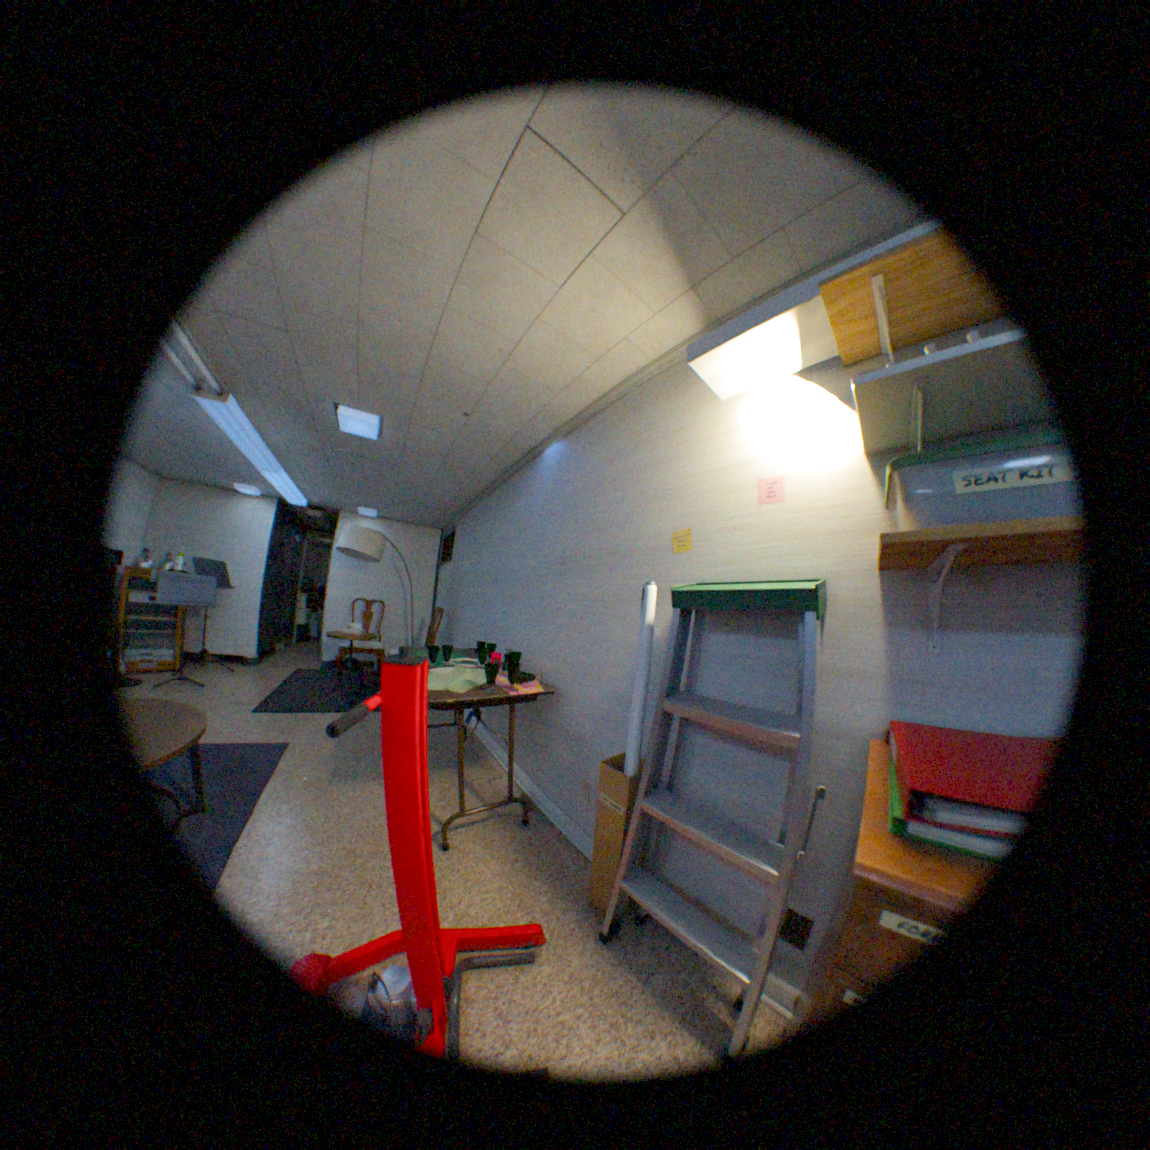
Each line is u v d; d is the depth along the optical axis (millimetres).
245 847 621
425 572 4029
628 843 693
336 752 1459
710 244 576
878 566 468
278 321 709
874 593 507
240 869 535
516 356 1081
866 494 531
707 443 889
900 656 452
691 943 468
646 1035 371
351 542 2504
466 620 2702
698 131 320
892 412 386
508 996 450
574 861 1006
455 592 3177
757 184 401
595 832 836
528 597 1720
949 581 394
